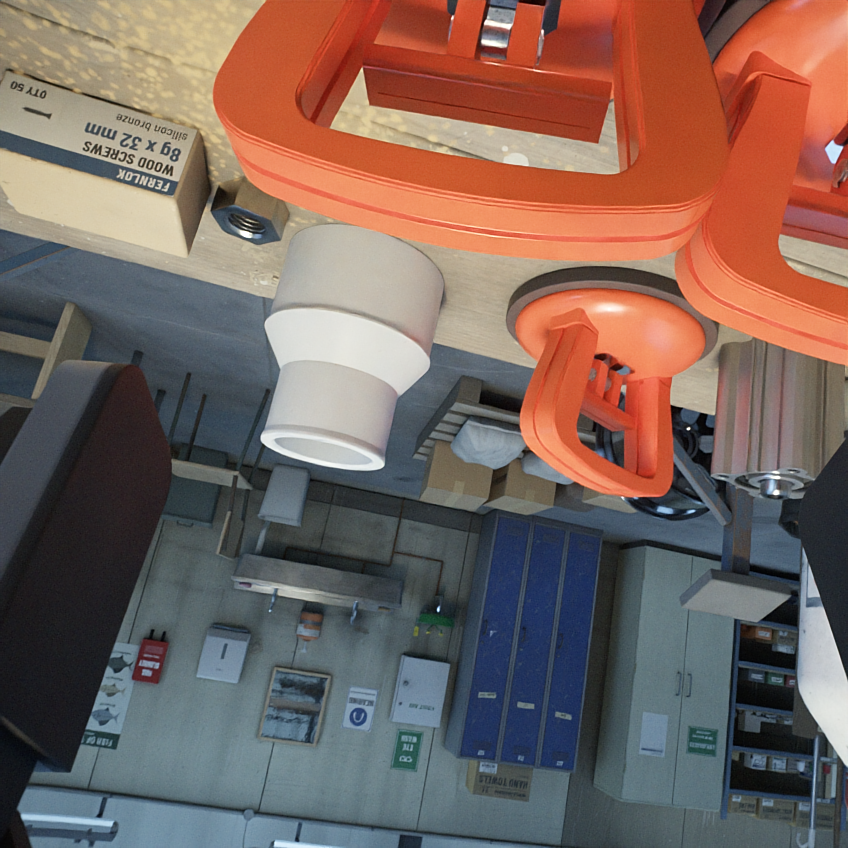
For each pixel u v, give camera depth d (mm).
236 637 5028
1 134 273
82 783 4654
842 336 180
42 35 260
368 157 151
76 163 279
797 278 175
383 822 5101
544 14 185
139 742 4805
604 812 5544
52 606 62
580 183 151
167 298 2577
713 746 5373
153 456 83
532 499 3434
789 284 175
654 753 5236
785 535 4701
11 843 60
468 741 4966
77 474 65
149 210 297
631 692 5323
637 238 162
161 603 5057
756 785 5936
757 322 186
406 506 5703
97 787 4671
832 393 392
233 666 4966
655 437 402
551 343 364
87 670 70
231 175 329
